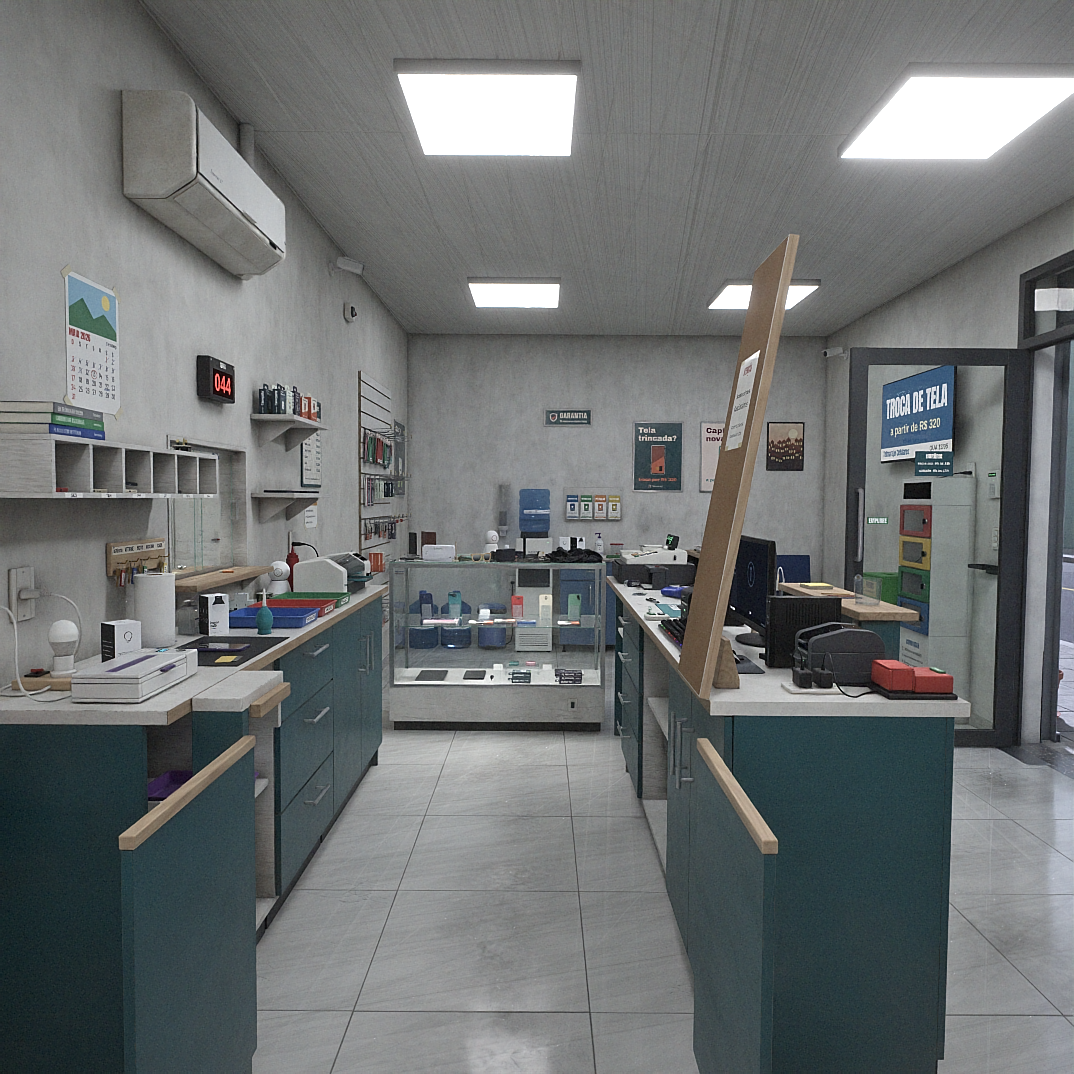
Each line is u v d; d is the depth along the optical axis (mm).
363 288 5097
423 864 2740
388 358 5940
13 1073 1559
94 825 1536
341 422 4561
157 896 1218
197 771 1632
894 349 3980
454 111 2789
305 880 2620
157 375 2377
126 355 2200
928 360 3982
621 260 4665
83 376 1992
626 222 4022
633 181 3501
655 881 2630
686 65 2561
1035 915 2430
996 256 4260
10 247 1718
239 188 2487
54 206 1871
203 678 1798
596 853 2835
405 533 6735
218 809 1447
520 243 4364
